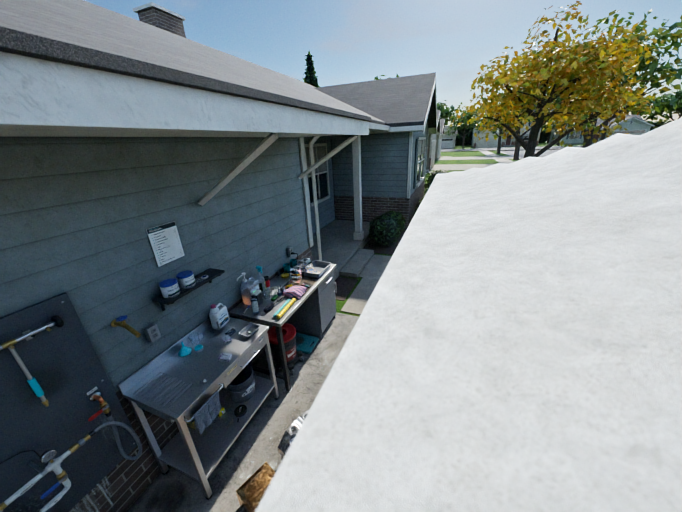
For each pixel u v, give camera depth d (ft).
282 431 7.690
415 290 1.345
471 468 0.587
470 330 1.008
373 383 0.840
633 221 1.469
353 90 26.922
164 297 6.188
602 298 0.997
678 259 1.075
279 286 9.925
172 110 3.083
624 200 1.758
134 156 5.611
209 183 7.433
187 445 5.575
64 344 4.773
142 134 4.894
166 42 11.437
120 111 2.609
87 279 5.054
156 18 21.742
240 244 8.775
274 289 9.712
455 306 1.174
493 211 2.371
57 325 4.544
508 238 1.756
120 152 5.374
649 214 1.488
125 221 5.583
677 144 2.314
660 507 0.473
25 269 4.291
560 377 0.750
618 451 0.563
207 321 7.724
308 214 12.686
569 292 1.085
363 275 16.413
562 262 1.308
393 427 0.699
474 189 3.422
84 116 2.361
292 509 0.562
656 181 1.869
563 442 0.599
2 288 4.099
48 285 4.567
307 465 0.638
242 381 8.449
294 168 11.358
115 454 5.736
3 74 1.922
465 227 2.160
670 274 1.009
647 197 1.692
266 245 10.059
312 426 0.729
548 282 1.190
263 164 9.456
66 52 2.150
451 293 1.282
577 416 0.645
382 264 17.765
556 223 1.743
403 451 0.642
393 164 22.857
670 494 0.484
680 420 0.581
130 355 5.900
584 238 1.458
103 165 5.120
